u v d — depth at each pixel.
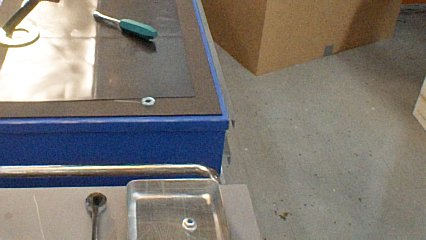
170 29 1.252
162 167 0.937
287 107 2.463
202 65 1.126
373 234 1.861
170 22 1.280
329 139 2.277
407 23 3.133
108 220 0.806
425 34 3.025
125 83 1.069
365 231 1.872
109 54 1.160
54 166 0.937
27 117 0.983
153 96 1.032
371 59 2.806
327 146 2.240
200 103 1.016
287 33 2.616
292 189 2.037
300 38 2.674
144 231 0.775
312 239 1.843
